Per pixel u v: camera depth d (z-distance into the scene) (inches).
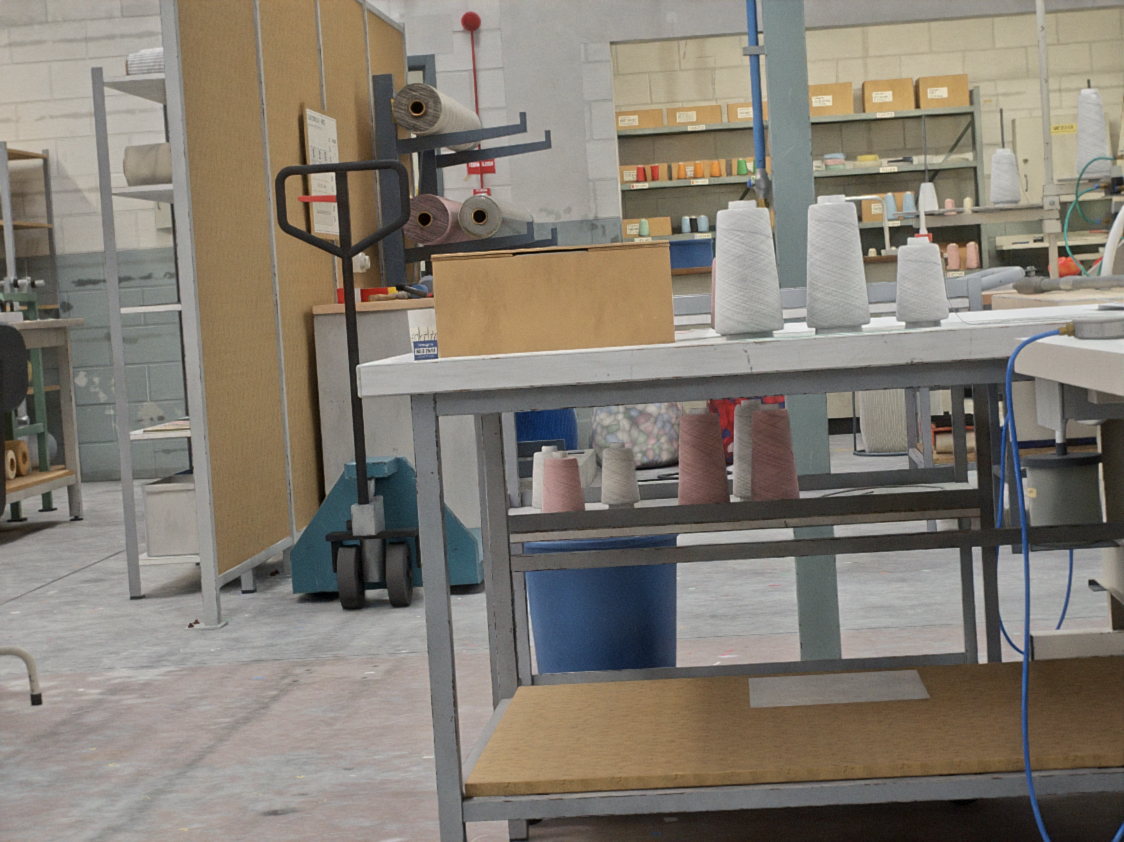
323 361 322.27
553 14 491.71
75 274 502.46
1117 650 185.69
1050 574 259.20
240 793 169.61
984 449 148.58
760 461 154.65
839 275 117.56
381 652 233.28
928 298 118.35
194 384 258.01
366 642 240.78
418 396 117.89
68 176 501.47
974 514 148.89
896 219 605.84
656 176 606.26
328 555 274.59
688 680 146.78
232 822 160.17
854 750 122.11
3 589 310.24
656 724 132.82
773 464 154.33
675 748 125.64
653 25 490.33
